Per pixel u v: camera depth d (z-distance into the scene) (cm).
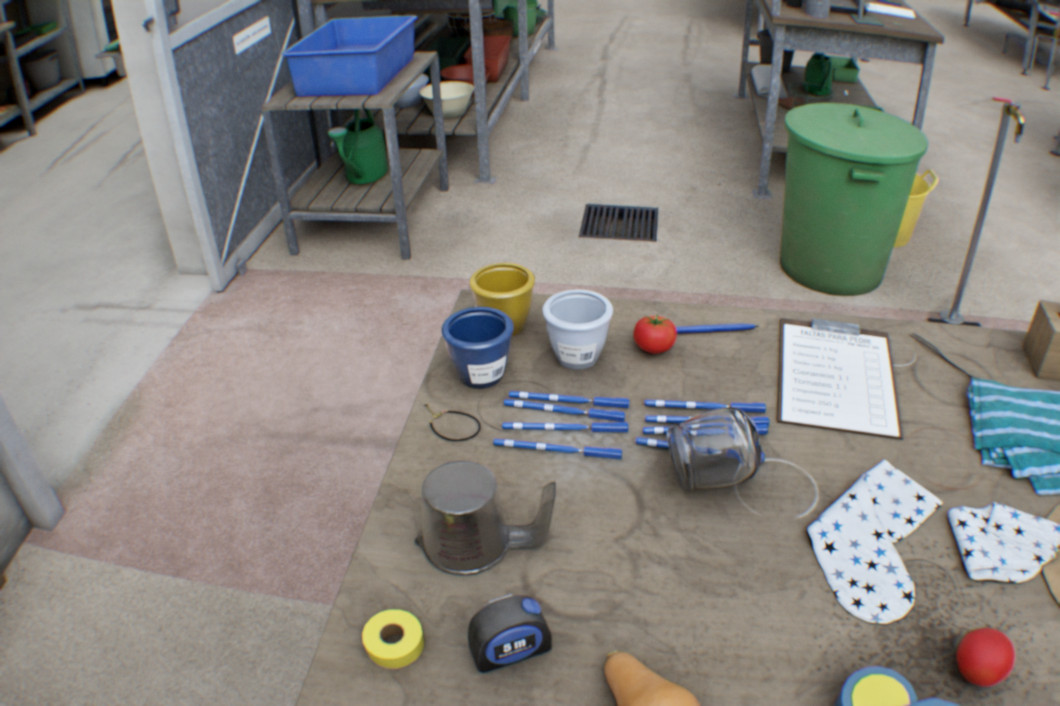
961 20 647.4
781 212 323.5
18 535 186.0
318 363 248.2
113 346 258.6
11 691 151.8
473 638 69.5
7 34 404.5
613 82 458.1
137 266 302.1
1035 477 86.9
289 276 290.6
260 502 201.7
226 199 280.7
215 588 179.4
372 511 87.2
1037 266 290.9
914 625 72.9
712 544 82.6
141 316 272.9
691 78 464.8
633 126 400.3
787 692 68.2
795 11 293.0
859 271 265.5
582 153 372.8
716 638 73.4
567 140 386.0
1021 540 79.1
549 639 71.4
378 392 236.4
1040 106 457.2
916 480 88.5
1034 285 279.4
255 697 156.6
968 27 626.0
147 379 243.5
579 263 292.3
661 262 292.1
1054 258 296.4
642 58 498.3
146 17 230.3
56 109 490.8
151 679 158.4
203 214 263.1
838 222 254.3
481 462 93.0
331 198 296.6
